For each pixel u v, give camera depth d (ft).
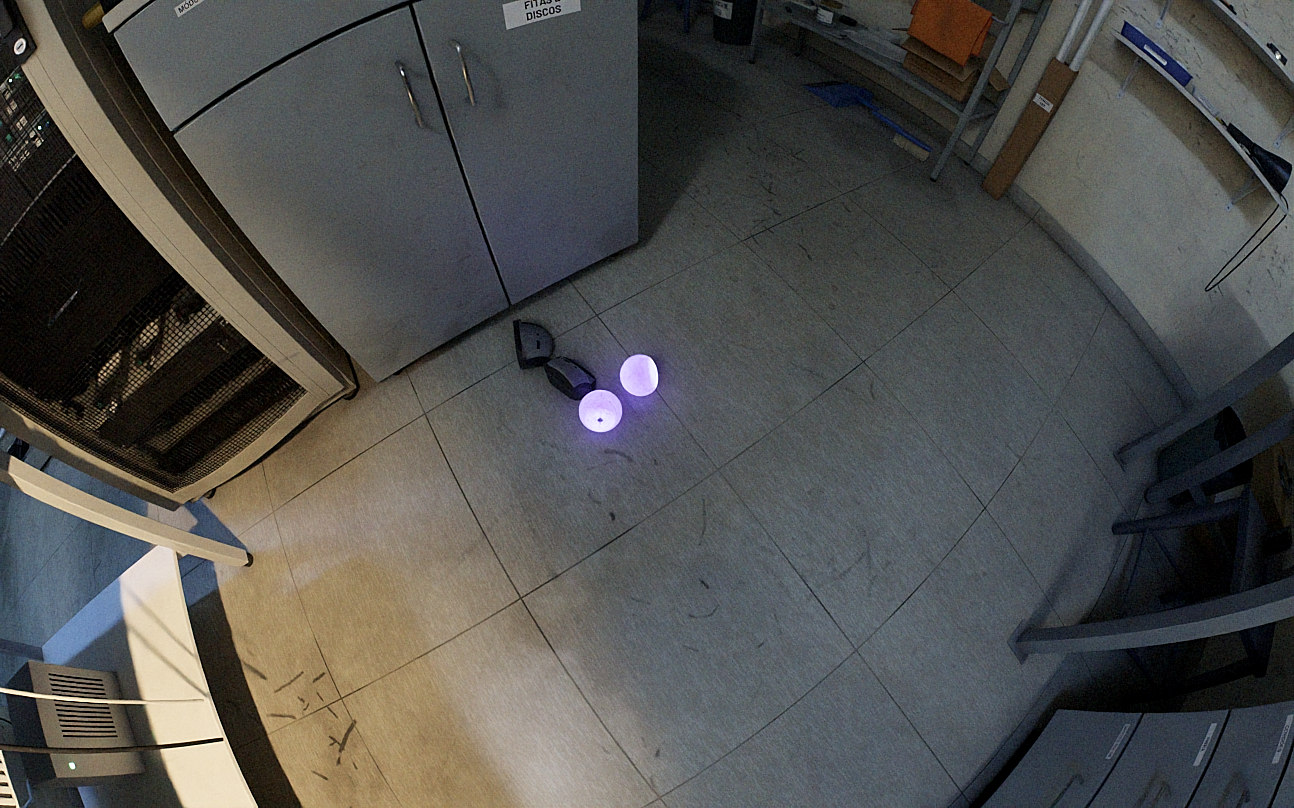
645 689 2.319
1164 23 1.344
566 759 2.121
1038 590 2.429
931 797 1.867
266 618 2.372
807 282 3.608
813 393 3.151
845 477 2.874
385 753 2.056
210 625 2.284
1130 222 3.039
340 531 2.689
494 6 1.497
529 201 2.577
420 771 2.025
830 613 2.488
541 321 3.423
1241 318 2.018
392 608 2.484
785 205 4.042
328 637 2.364
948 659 2.293
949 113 4.485
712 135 4.572
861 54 4.091
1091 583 2.391
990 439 2.974
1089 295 3.738
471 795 1.982
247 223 1.552
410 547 2.665
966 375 3.226
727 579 2.603
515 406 3.109
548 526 2.748
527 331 3.165
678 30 6.184
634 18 1.898
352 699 2.195
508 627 2.469
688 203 4.022
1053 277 3.815
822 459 2.932
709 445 2.983
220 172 1.289
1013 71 3.293
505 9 1.536
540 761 2.110
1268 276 1.506
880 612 2.471
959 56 3.002
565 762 2.112
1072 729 1.493
